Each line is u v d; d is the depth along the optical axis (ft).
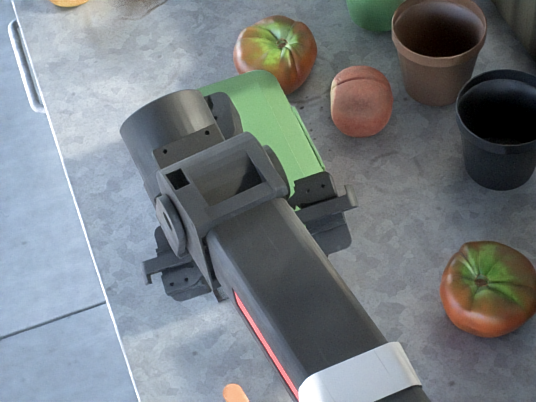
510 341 3.442
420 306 3.543
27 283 7.204
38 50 4.360
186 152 2.370
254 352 3.496
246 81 3.744
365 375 1.815
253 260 2.020
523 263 3.401
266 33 4.049
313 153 3.543
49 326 6.999
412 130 3.966
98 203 3.892
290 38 4.039
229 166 2.163
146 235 3.794
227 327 3.557
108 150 4.029
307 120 4.034
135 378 3.476
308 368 1.852
